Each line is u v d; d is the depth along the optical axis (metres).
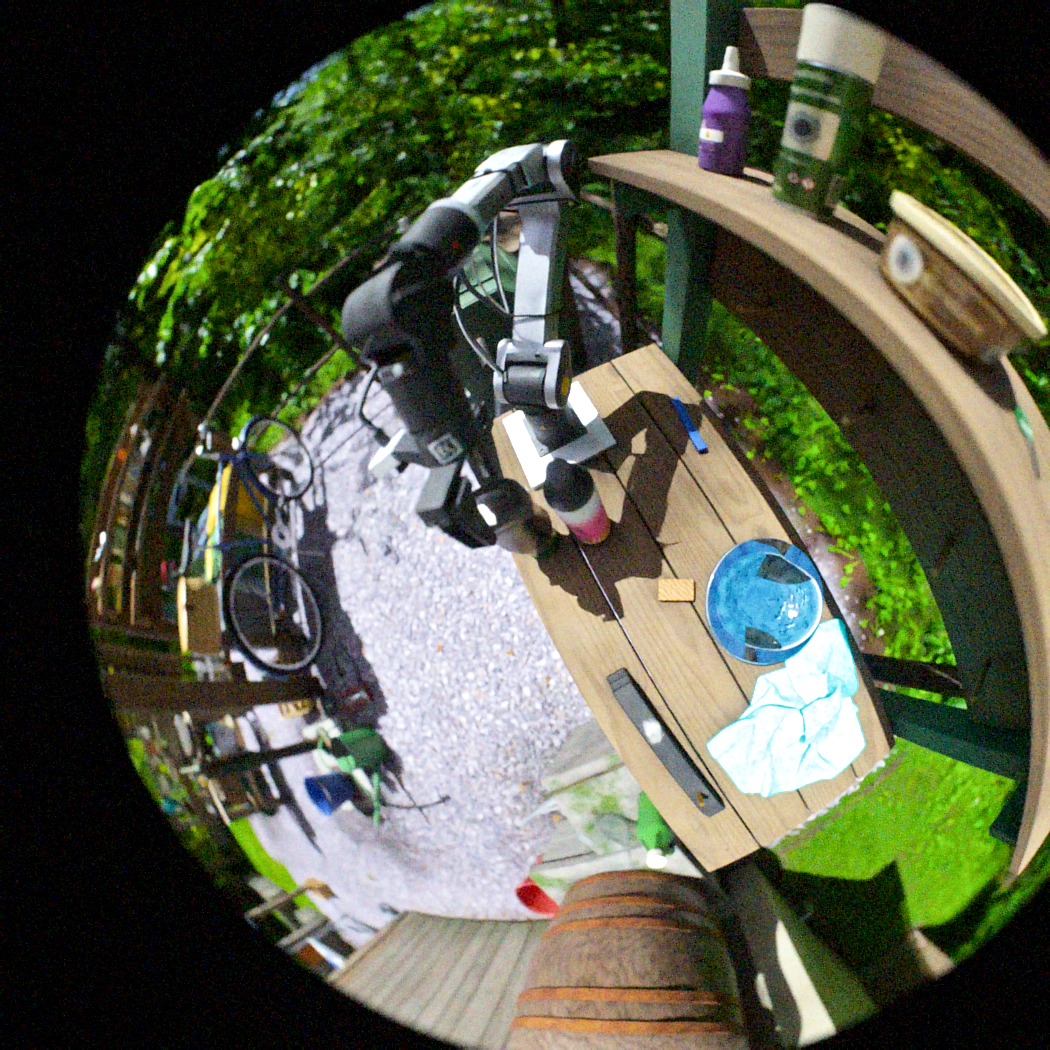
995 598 0.165
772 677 0.395
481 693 1.141
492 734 1.099
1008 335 0.055
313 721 1.044
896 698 0.387
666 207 0.253
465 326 0.297
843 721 0.355
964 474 0.178
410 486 1.414
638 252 1.869
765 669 0.401
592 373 0.547
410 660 1.188
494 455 0.310
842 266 0.108
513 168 0.144
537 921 0.694
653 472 0.488
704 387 1.493
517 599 1.255
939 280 0.069
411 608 1.252
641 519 0.471
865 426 0.279
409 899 0.656
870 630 1.135
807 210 0.124
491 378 0.738
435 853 0.849
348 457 1.527
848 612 1.170
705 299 0.416
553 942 0.270
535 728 1.108
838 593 1.199
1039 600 0.057
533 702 1.140
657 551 0.454
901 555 1.159
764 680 0.386
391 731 1.072
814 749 0.334
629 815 0.618
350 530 1.381
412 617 1.234
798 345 0.307
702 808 0.323
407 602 1.258
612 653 0.419
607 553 0.456
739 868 0.818
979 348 0.076
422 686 1.154
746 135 0.110
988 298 0.050
